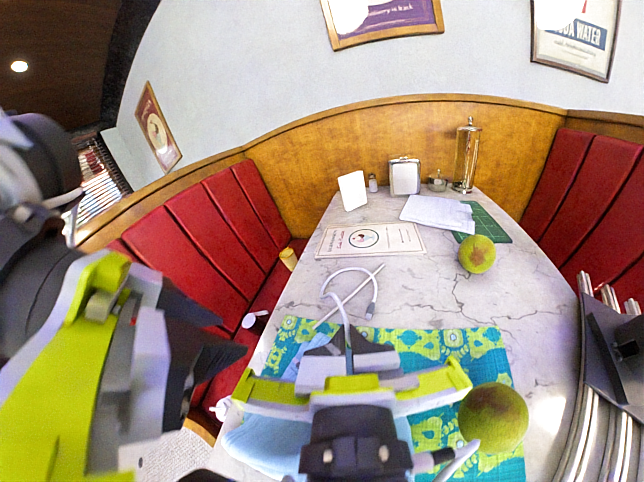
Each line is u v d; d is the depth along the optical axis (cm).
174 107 52.4
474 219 35.4
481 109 32.8
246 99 51.2
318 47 33.6
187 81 42.1
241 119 58.6
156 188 32.8
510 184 45.4
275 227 88.7
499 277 21.6
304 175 74.0
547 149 27.7
